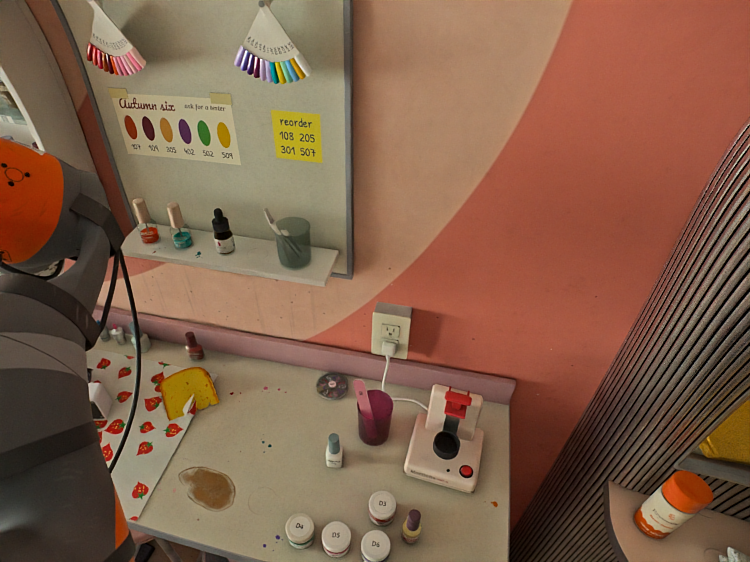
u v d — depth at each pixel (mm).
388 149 686
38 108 686
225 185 776
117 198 867
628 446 820
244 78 649
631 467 838
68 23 649
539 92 589
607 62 546
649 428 768
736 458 760
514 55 568
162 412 944
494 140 643
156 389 988
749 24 505
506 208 706
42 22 673
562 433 1028
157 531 763
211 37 620
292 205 772
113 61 633
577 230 703
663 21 509
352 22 578
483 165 670
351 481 841
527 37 551
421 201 730
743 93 540
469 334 894
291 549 748
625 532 812
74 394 406
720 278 587
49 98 702
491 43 565
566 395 945
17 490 370
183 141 738
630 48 531
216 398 967
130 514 781
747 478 785
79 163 786
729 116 555
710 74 532
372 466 863
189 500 807
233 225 829
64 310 425
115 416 934
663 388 719
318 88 636
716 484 798
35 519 369
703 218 605
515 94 598
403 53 596
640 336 751
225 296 979
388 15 570
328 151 694
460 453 835
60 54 698
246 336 1017
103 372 1020
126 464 853
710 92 543
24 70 659
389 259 818
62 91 723
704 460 782
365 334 960
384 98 639
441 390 815
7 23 638
